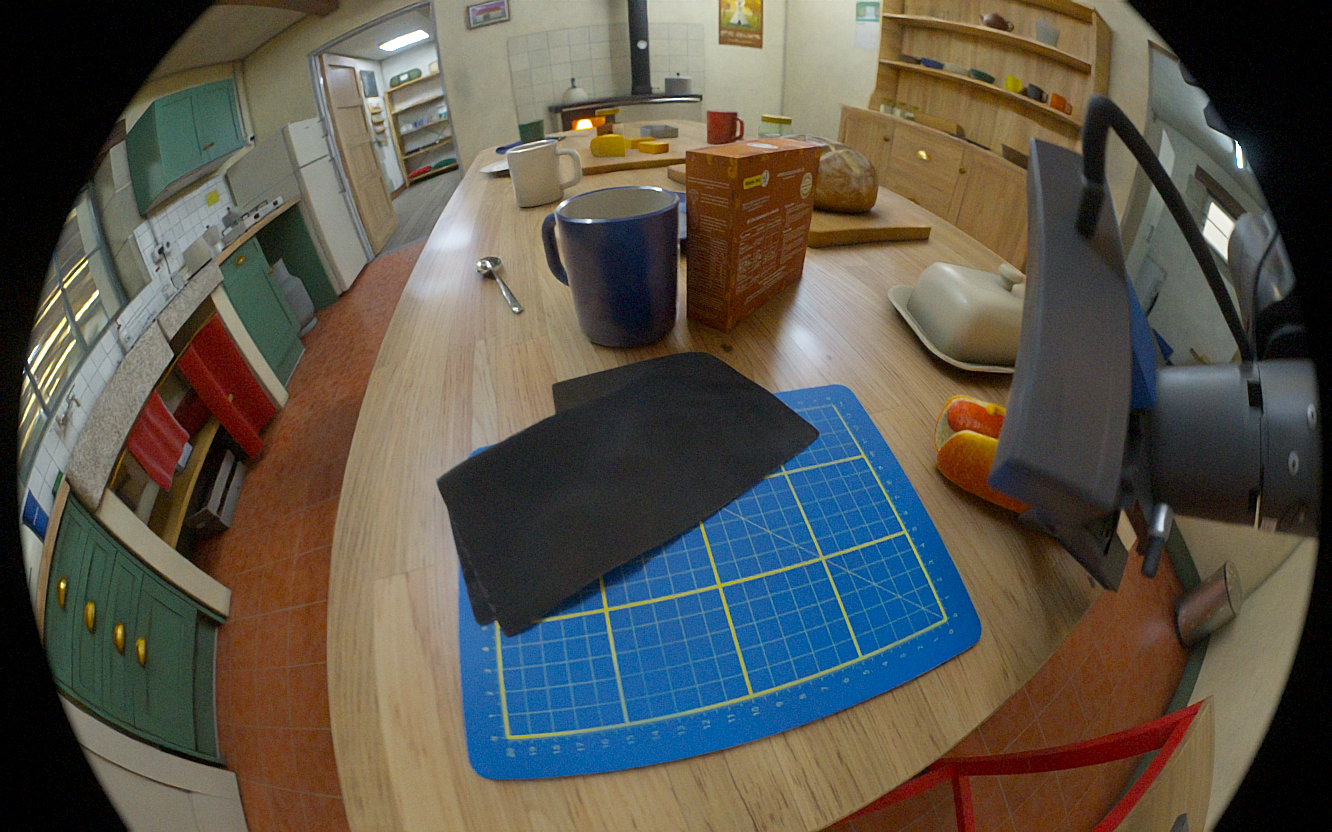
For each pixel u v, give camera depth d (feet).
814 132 7.776
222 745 1.647
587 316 0.853
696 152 0.633
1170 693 1.500
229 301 3.220
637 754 0.428
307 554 3.224
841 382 0.830
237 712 1.979
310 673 2.471
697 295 0.906
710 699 0.470
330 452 4.093
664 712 0.462
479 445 0.748
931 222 1.652
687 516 0.628
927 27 3.081
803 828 0.360
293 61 2.613
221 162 2.584
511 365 0.891
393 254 8.272
